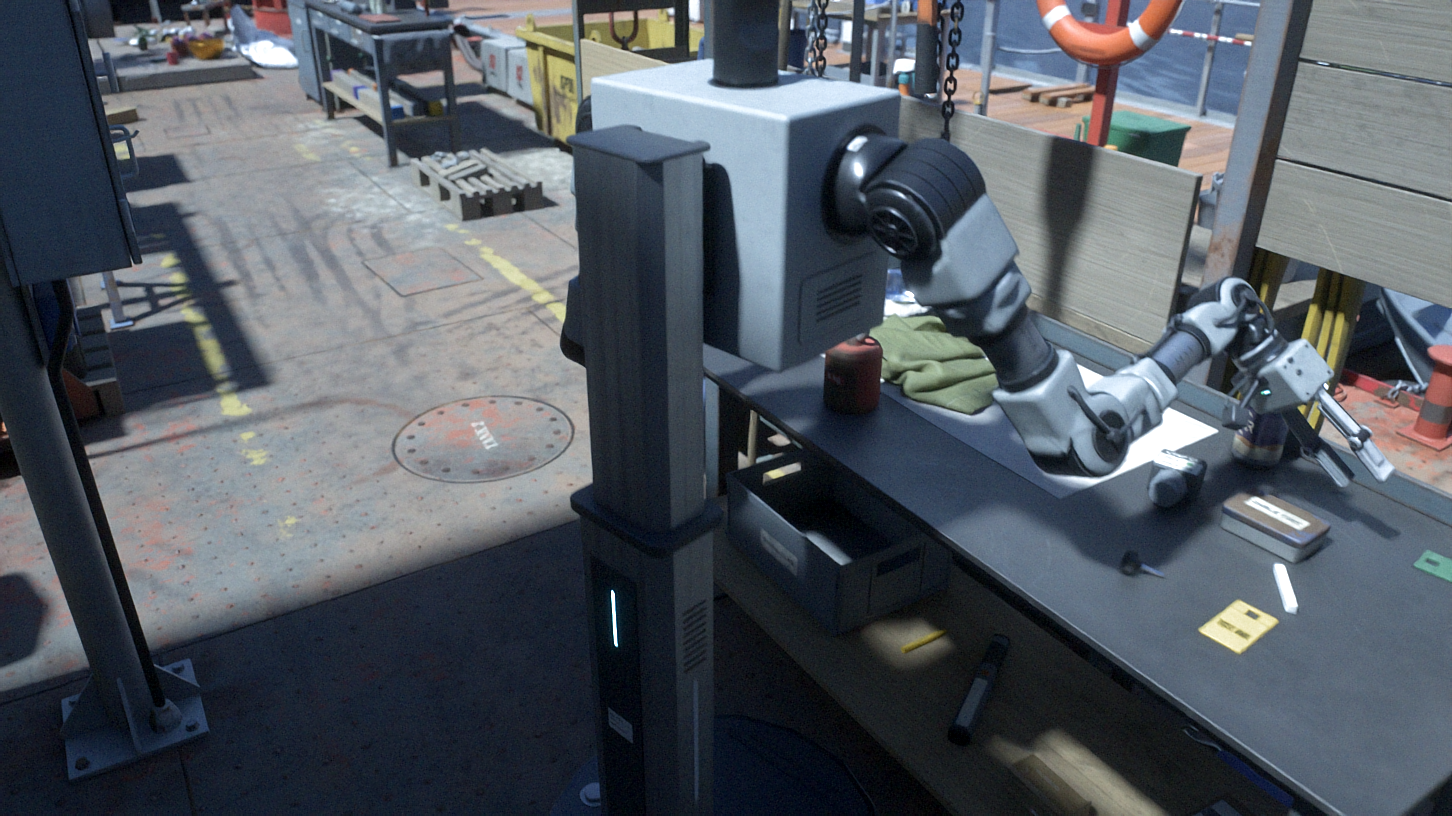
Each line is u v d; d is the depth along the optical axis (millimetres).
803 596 2097
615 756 1385
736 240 1084
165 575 2612
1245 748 1028
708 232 1100
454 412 3391
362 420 3352
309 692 2249
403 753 2097
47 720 2161
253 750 2098
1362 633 1180
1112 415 1135
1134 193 1757
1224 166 6291
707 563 1233
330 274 4534
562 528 2815
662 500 1167
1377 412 3440
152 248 4839
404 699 2233
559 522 2840
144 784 2014
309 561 2672
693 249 1063
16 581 2581
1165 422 1630
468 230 5080
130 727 2055
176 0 16116
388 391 3537
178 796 1989
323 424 3325
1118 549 1327
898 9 6258
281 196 5596
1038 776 1661
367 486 2996
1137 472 1497
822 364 1813
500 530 2805
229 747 2104
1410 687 1101
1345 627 1190
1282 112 1545
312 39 7649
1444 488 3014
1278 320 1970
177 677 2178
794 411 1658
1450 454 3191
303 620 2465
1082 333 1840
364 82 6876
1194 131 7126
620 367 1118
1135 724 1824
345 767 2062
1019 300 1071
